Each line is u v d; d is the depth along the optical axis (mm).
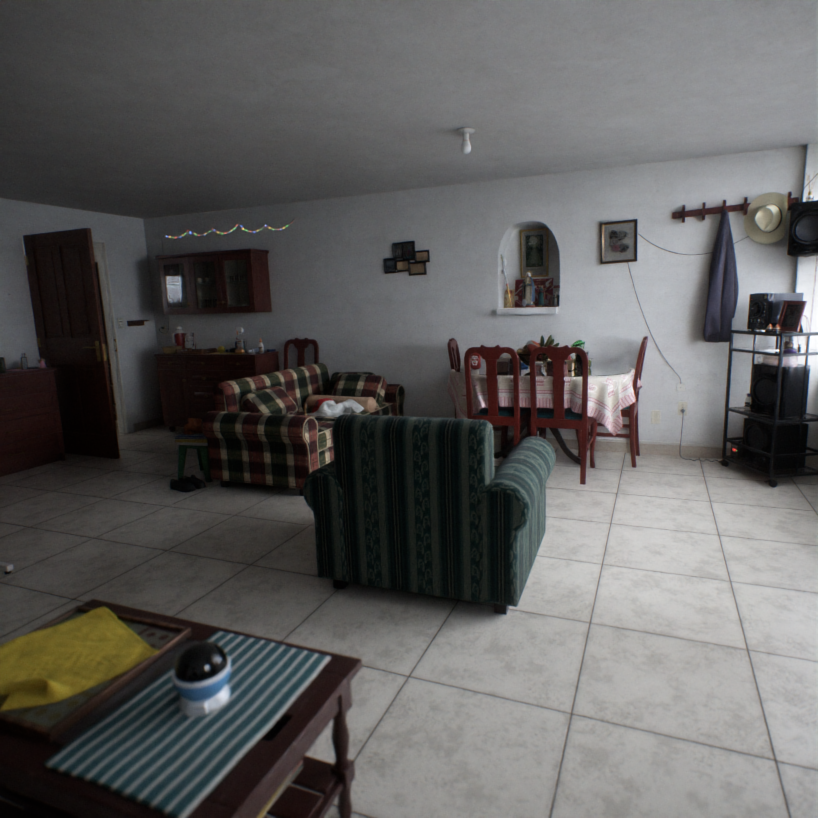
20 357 5289
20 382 4898
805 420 3917
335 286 5734
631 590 2646
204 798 1072
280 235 5865
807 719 1817
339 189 5173
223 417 4169
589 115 3287
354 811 1539
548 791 1583
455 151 3985
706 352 4605
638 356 4370
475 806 1543
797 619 2371
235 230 6055
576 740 1761
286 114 3104
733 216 4374
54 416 5180
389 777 1646
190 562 3085
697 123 3508
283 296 5979
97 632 1597
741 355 4517
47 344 5380
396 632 2369
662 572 2808
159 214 6214
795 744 1719
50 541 3430
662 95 2994
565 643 2257
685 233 4513
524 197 4915
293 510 3820
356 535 2592
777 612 2427
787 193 4223
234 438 4163
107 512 3895
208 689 1270
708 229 4450
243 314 6205
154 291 6608
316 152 3896
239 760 1160
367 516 2553
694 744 1731
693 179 4429
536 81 2746
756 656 2139
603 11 2091
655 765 1658
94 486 4486
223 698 1312
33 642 1558
